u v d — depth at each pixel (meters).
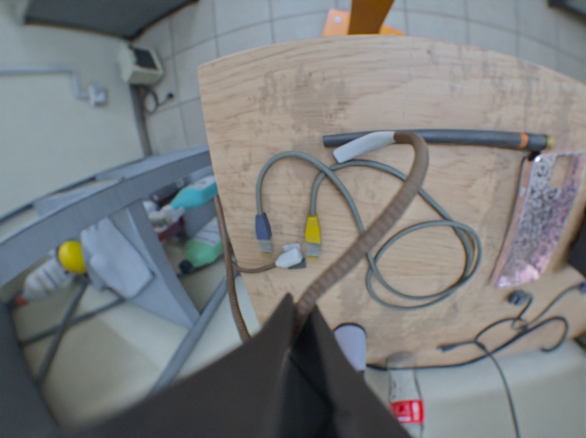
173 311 0.340
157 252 0.273
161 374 0.268
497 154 0.093
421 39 0.076
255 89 0.117
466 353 0.212
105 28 0.542
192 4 0.644
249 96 0.121
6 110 0.273
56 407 0.143
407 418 0.146
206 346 0.349
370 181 0.131
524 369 0.166
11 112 0.297
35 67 0.325
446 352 0.218
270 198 0.157
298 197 0.151
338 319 0.217
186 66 0.845
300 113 0.120
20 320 0.288
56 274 0.385
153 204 0.667
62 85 0.487
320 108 0.116
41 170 0.489
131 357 0.299
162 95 0.959
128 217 0.225
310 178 0.141
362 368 0.170
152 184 0.256
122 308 0.425
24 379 0.130
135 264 0.279
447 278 0.153
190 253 0.449
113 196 0.192
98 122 0.749
